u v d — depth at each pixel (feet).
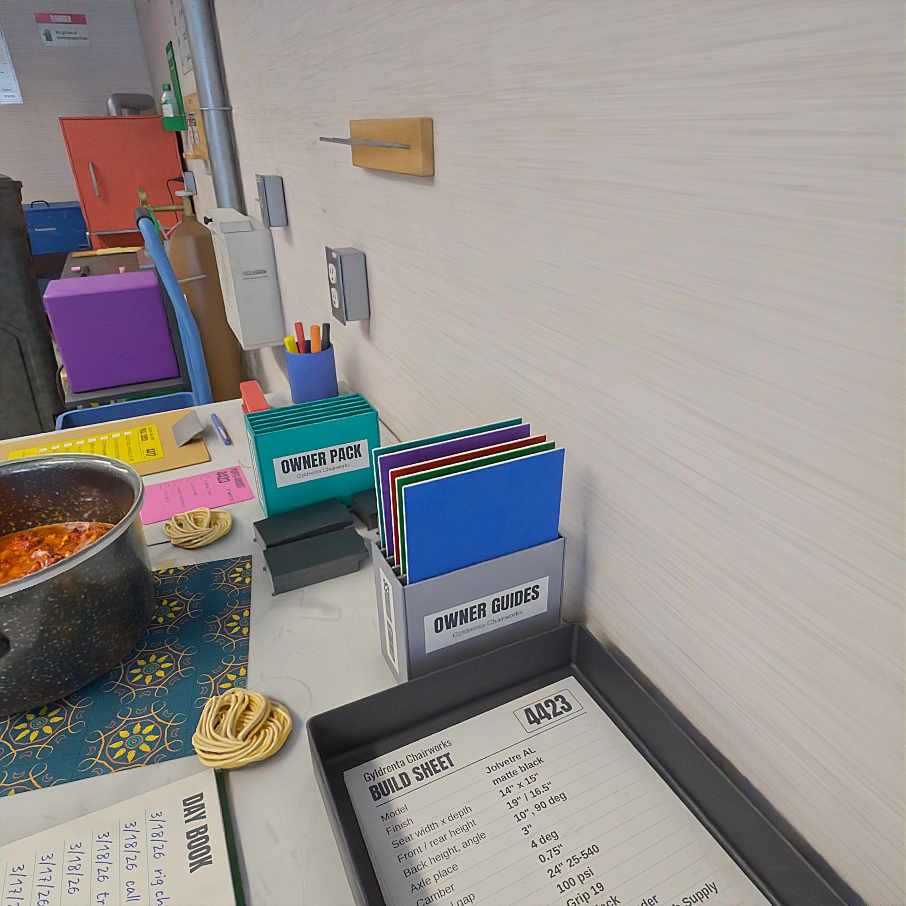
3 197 8.811
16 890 1.404
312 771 1.691
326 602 2.285
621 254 1.581
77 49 14.591
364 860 1.474
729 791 1.445
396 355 3.281
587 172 1.632
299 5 3.519
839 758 1.307
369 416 2.700
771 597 1.379
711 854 1.461
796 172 1.126
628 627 1.896
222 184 6.395
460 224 2.329
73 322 6.825
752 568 1.411
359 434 2.714
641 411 1.638
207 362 7.726
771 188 1.176
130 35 14.885
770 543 1.351
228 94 6.124
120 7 14.613
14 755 1.750
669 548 1.651
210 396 4.162
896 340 1.033
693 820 1.532
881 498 1.111
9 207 8.896
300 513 2.659
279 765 1.709
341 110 3.254
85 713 1.869
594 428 1.840
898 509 1.088
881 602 1.151
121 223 11.325
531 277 1.974
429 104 2.352
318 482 2.724
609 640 2.007
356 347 3.929
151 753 1.746
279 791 1.642
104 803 1.623
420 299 2.828
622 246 1.572
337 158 3.480
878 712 1.204
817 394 1.180
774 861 1.361
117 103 12.336
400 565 1.766
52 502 2.300
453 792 1.609
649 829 1.515
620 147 1.507
